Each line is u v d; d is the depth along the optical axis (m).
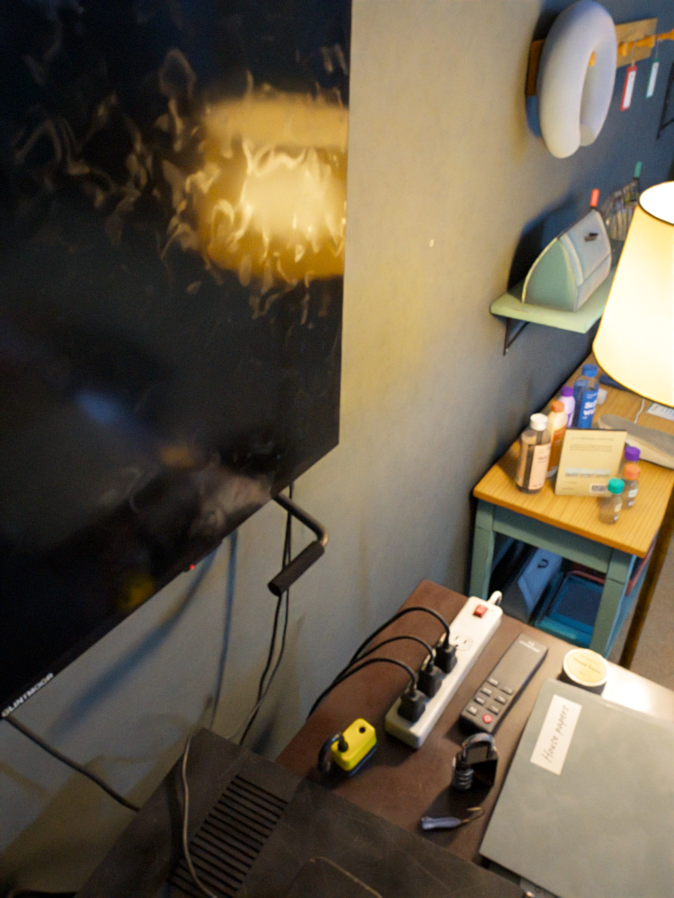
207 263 0.611
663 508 1.620
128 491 0.634
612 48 1.307
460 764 0.782
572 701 0.856
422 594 1.081
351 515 1.234
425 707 0.868
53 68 0.434
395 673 0.959
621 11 1.589
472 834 0.774
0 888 0.786
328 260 0.767
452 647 0.911
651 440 1.739
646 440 1.738
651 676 2.120
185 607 0.912
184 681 0.962
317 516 1.132
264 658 1.131
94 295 0.523
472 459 1.688
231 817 0.726
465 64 1.080
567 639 1.967
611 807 0.757
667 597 2.385
